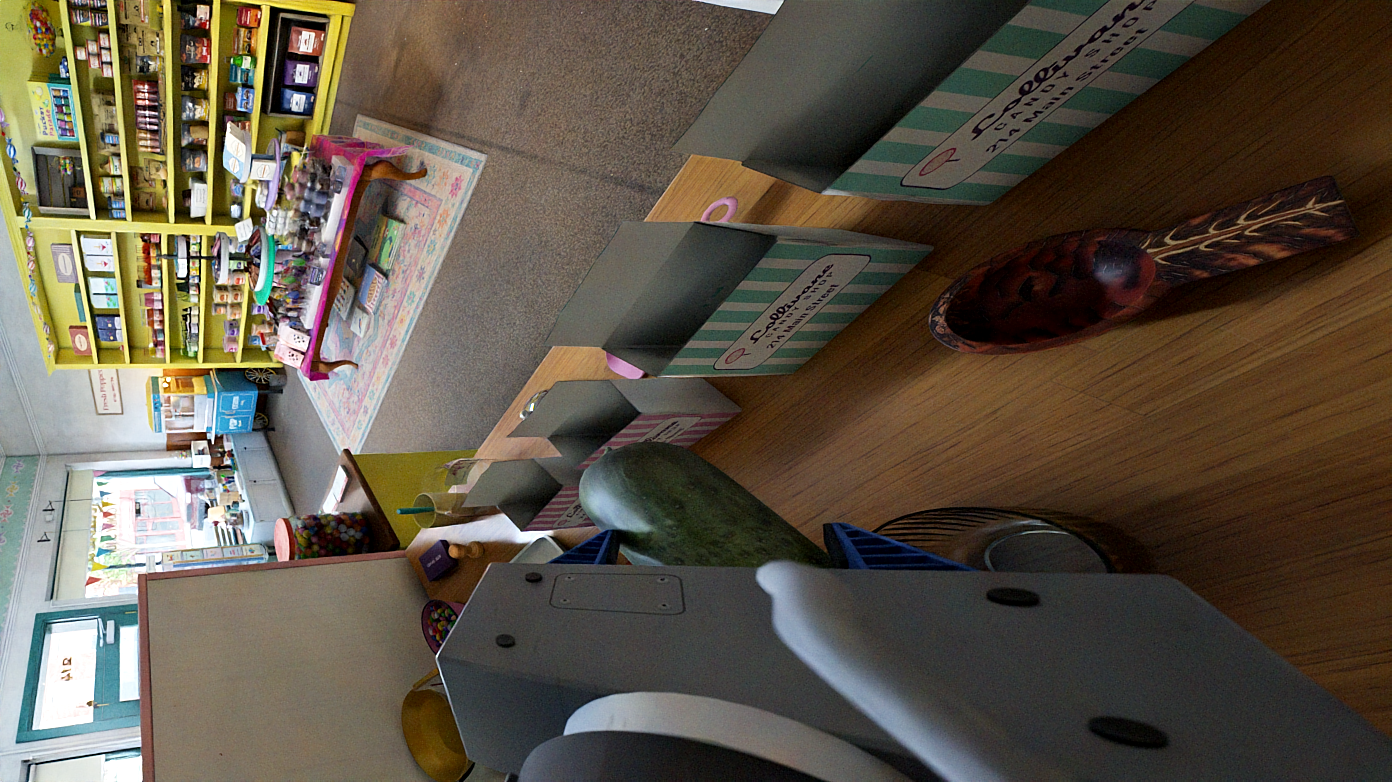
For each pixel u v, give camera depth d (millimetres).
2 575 4315
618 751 93
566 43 1416
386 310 2573
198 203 3390
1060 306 266
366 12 2570
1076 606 93
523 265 1634
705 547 184
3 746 3291
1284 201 205
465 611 172
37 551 4547
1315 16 207
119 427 5434
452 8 1895
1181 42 224
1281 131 214
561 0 1422
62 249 3523
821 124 289
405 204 2318
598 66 1324
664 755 87
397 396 2532
